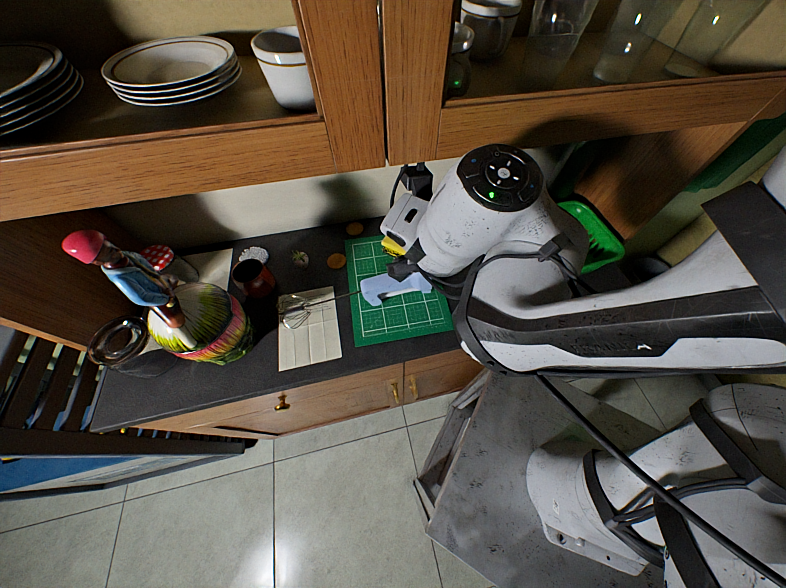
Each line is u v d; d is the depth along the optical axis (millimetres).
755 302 108
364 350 567
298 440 1218
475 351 250
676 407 1321
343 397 822
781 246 103
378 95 241
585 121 316
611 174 637
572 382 1374
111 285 554
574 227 259
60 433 524
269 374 537
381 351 566
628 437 549
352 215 741
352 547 1035
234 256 686
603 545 400
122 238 602
